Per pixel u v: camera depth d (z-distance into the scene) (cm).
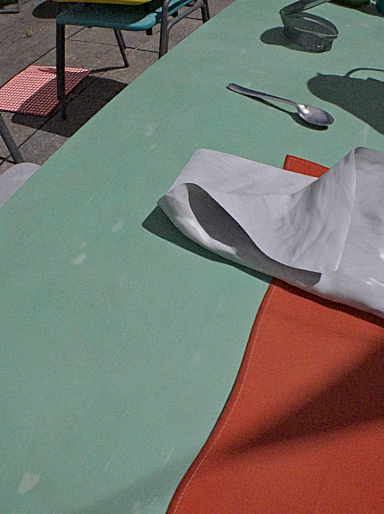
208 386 29.0
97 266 35.3
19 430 27.0
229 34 60.7
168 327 31.8
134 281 34.3
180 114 47.7
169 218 35.7
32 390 28.8
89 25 133.9
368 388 28.2
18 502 23.7
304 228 33.9
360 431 26.2
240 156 43.0
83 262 35.6
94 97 183.5
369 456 25.2
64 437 26.8
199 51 57.2
